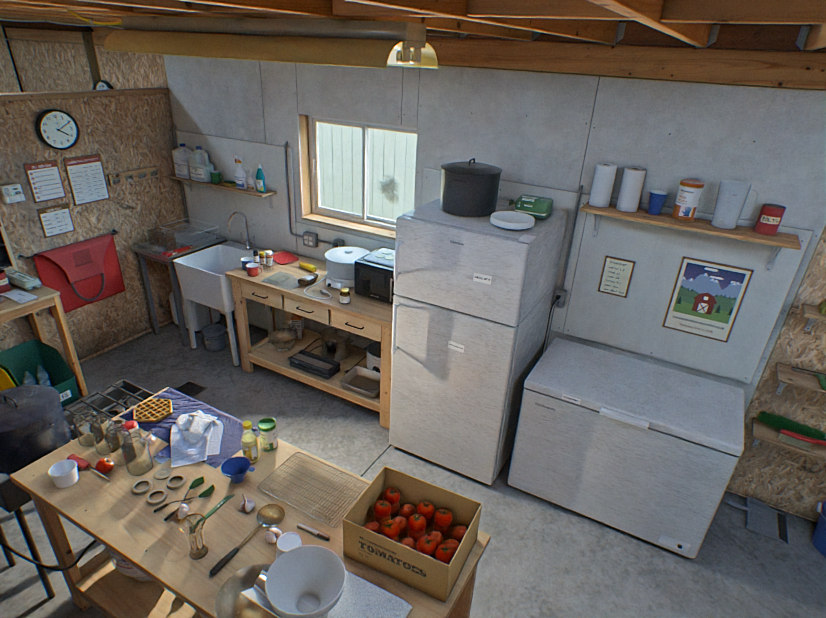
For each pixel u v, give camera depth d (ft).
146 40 6.090
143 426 8.080
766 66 8.127
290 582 4.790
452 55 10.410
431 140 11.337
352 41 4.954
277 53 5.232
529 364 10.973
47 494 6.810
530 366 11.116
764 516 10.624
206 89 13.876
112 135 13.562
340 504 6.897
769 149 8.510
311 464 7.530
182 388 13.636
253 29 5.617
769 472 10.556
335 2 4.715
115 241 14.419
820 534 9.835
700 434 8.519
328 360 13.481
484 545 6.420
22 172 12.012
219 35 5.726
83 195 13.313
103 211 13.898
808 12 3.238
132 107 13.819
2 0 6.043
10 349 12.626
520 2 3.856
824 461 9.966
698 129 8.879
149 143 14.510
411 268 9.741
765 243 8.394
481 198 9.490
